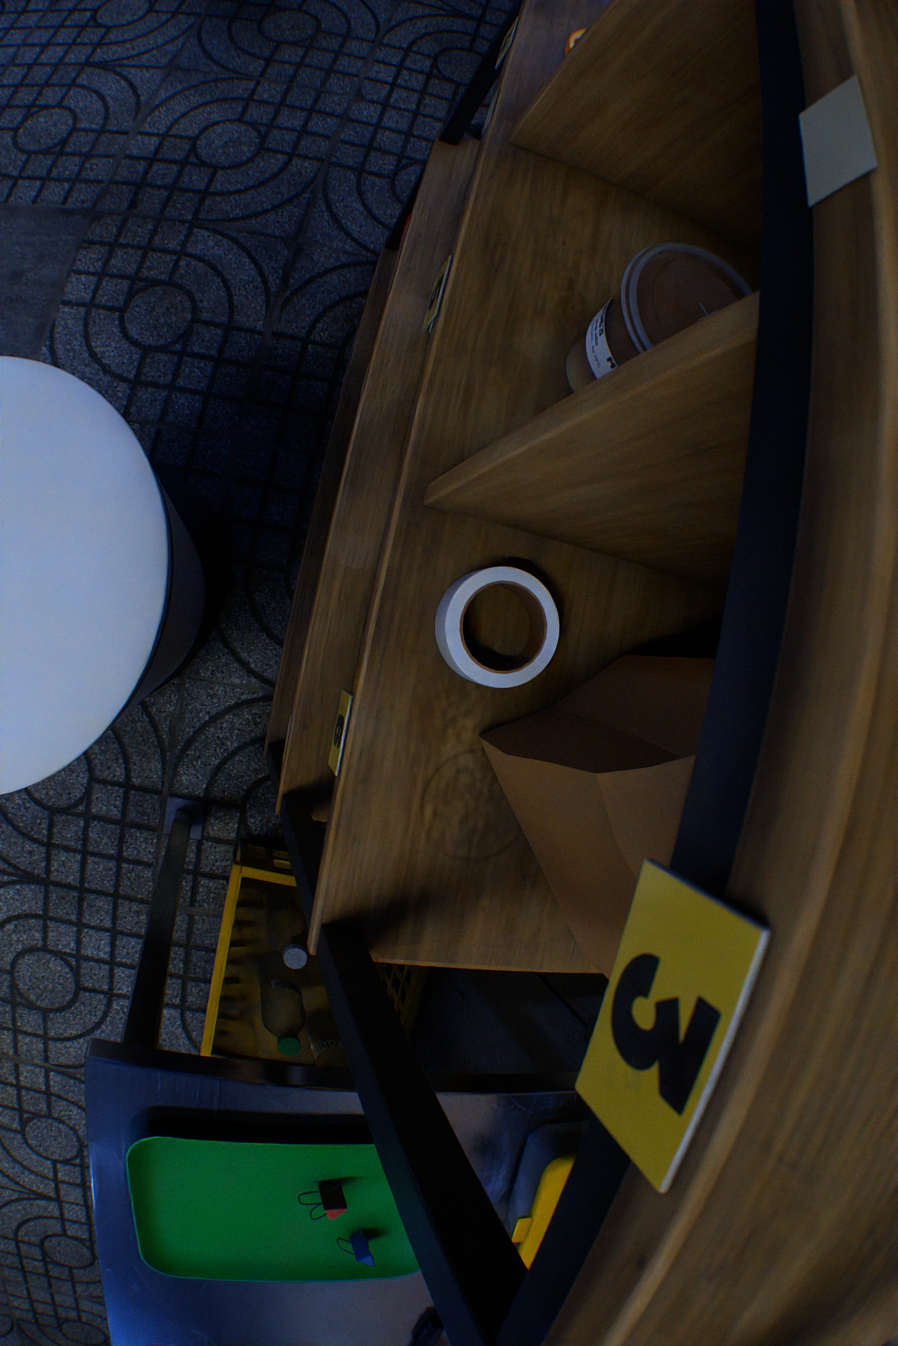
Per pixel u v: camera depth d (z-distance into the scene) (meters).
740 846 0.108
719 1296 0.102
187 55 0.996
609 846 0.344
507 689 0.471
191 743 1.185
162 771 1.176
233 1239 0.456
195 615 0.940
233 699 1.197
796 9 0.097
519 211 0.437
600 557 0.479
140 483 0.494
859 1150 0.106
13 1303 1.148
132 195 1.029
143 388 1.094
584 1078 0.129
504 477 0.337
